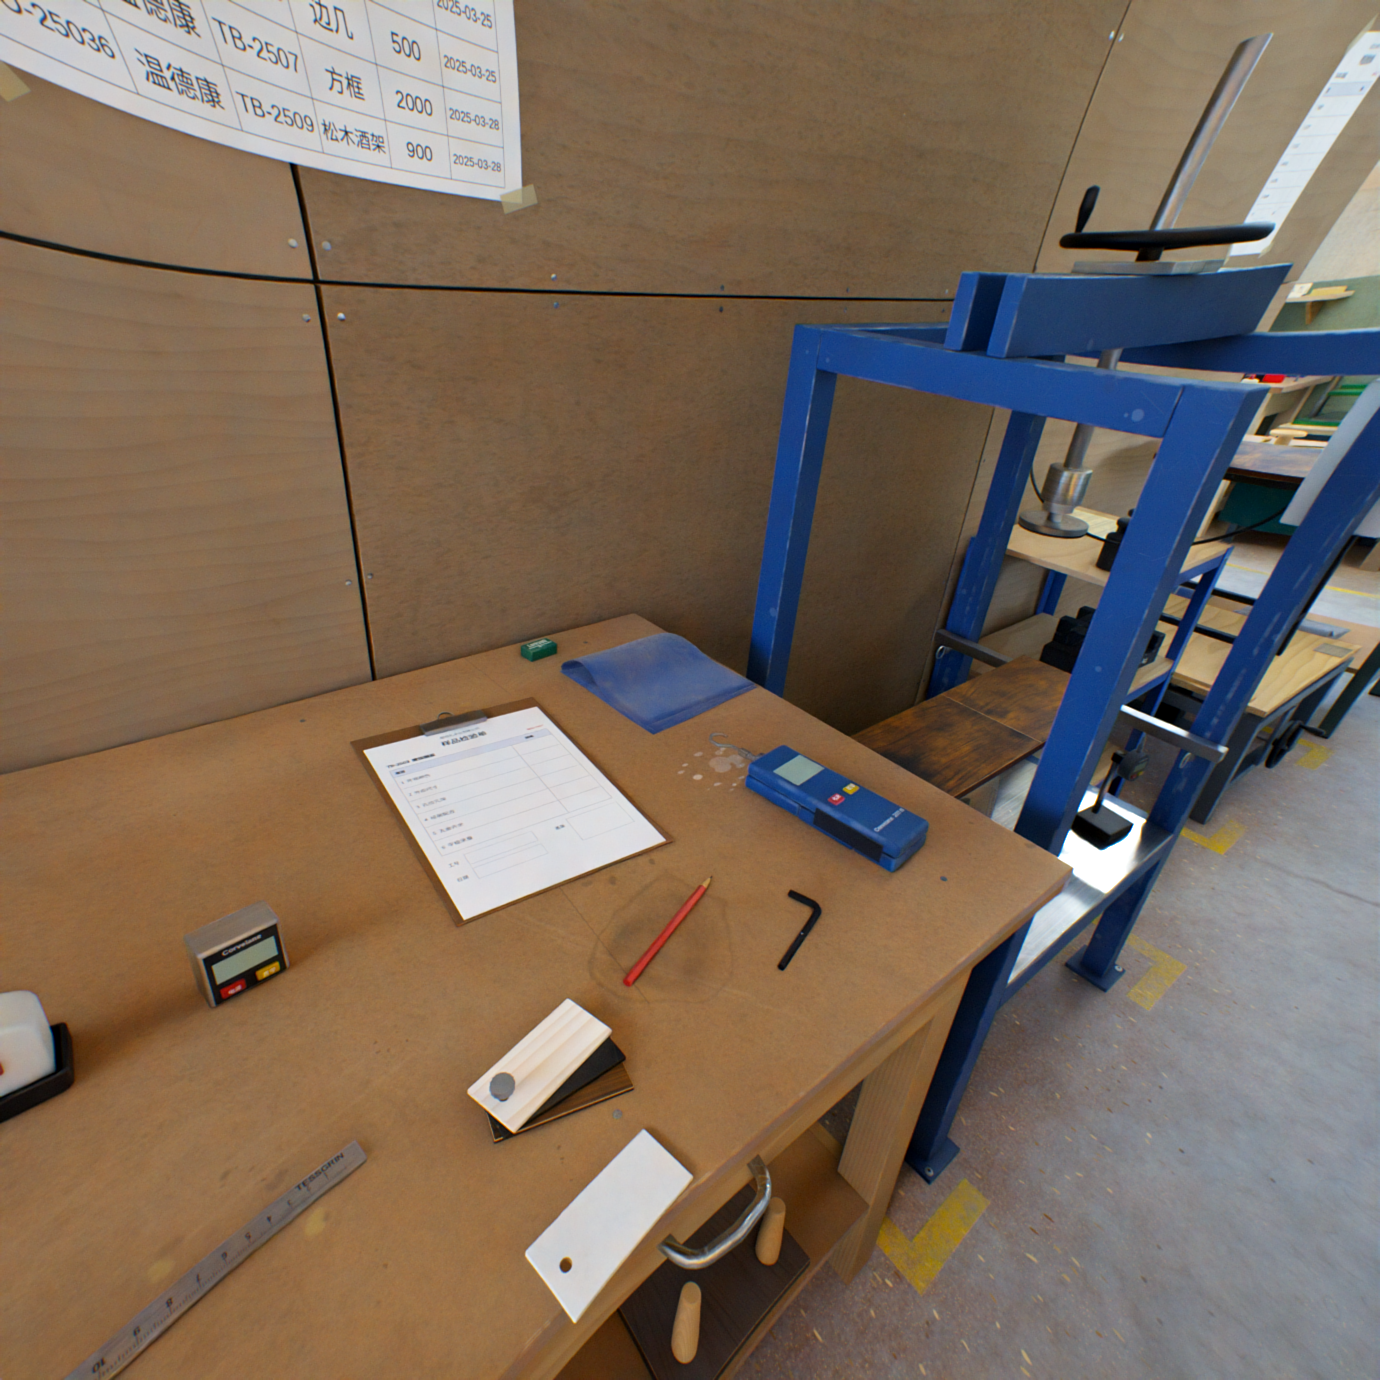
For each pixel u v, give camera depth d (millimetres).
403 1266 480
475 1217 501
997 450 1843
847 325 1136
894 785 930
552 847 788
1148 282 1031
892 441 1571
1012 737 1385
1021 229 1544
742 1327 990
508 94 874
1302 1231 1405
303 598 956
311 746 912
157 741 900
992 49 1303
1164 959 1841
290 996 627
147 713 903
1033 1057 1587
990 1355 1192
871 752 988
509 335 980
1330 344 1224
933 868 810
